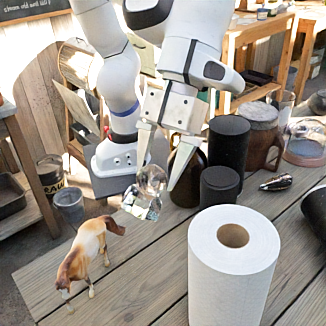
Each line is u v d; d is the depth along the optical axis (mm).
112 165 1094
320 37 3887
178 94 440
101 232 597
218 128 793
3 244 1837
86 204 2069
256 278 389
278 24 2414
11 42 1788
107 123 1758
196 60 416
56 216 1996
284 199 802
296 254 667
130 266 669
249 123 737
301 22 2630
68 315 590
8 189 1922
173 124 444
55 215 2004
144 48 2036
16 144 1435
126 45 931
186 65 417
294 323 552
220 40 438
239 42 2211
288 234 711
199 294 448
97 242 590
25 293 634
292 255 665
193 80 440
